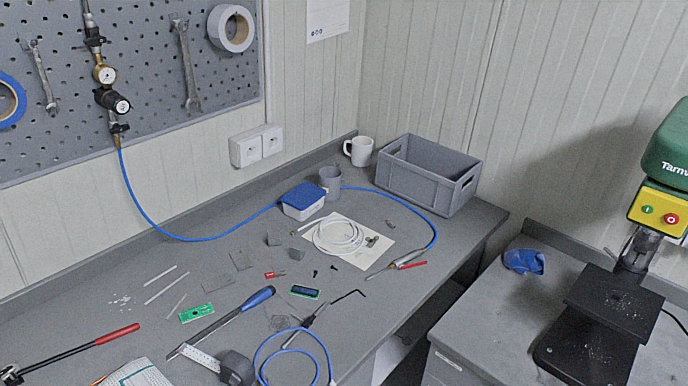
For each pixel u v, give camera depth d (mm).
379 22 1692
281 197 1517
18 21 914
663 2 1140
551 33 1328
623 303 1077
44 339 1103
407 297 1270
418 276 1340
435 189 1545
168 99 1223
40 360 1057
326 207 1593
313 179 1734
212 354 1091
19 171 1041
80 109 1065
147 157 1268
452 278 1902
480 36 1465
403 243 1457
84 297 1213
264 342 1117
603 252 1459
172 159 1331
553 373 1146
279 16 1419
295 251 1353
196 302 1217
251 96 1434
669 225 894
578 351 1180
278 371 1063
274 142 1556
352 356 1106
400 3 1607
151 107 1195
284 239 1443
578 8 1261
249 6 1299
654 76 1208
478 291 1373
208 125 1379
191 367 1060
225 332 1144
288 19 1451
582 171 1417
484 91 1525
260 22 1374
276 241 1430
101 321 1153
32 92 979
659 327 1300
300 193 1545
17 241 1098
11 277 1122
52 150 1055
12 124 923
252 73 1427
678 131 898
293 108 1628
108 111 1099
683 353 1232
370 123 1904
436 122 1692
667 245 1341
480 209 1632
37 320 1147
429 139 1741
